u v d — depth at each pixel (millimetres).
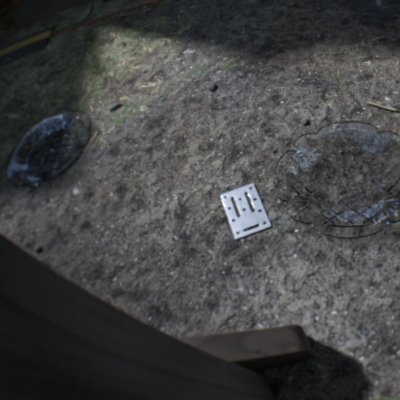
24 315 76
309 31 818
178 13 978
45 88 816
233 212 509
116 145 637
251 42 815
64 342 88
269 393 324
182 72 768
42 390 68
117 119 688
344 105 636
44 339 80
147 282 446
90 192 565
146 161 600
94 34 979
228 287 434
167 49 846
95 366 96
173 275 451
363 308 397
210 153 596
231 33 855
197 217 512
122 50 880
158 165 591
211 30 880
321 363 357
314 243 465
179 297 429
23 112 748
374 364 349
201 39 855
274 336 315
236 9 942
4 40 1110
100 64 840
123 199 548
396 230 462
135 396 109
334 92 663
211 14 942
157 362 140
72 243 498
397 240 452
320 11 879
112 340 114
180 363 162
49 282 94
